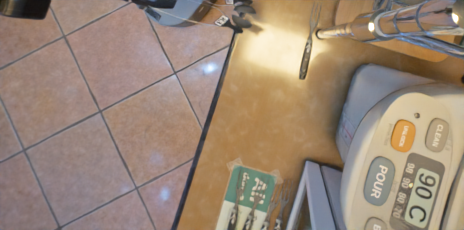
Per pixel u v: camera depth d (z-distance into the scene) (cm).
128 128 124.3
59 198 123.1
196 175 52.6
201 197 52.4
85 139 124.1
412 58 53.3
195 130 124.1
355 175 22.3
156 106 124.6
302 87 53.2
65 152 123.9
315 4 53.8
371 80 41.9
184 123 124.2
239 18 39.4
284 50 53.5
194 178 52.6
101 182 123.3
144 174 123.4
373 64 49.1
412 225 21.2
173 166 123.5
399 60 53.3
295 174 52.5
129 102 124.7
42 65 125.6
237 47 53.6
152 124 124.3
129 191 123.3
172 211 122.7
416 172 21.5
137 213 122.7
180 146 123.8
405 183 21.6
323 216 35.1
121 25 126.2
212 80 124.9
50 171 123.6
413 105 22.0
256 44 53.6
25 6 21.9
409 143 21.6
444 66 53.2
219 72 125.1
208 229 52.2
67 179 123.4
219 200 52.4
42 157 123.9
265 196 52.3
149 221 122.5
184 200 52.4
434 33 11.6
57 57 125.7
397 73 37.1
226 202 52.3
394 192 21.6
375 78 40.8
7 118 124.7
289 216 49.5
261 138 52.8
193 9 110.2
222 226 52.1
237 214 51.5
